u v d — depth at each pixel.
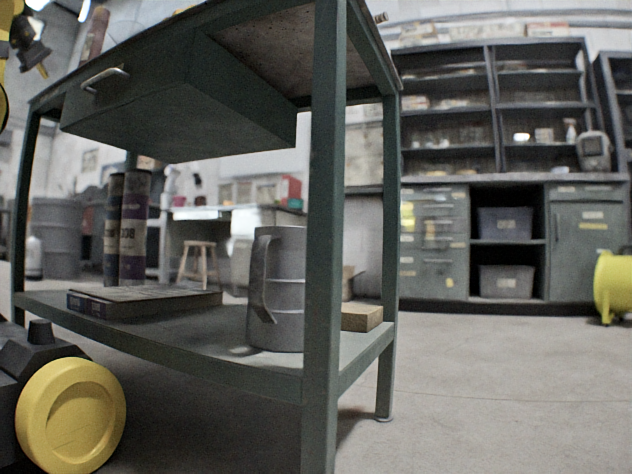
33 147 0.799
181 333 0.559
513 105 2.298
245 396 0.850
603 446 0.492
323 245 0.391
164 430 0.621
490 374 1.006
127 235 0.919
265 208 2.734
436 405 0.803
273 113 0.760
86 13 5.943
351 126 3.187
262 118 0.718
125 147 0.837
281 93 0.860
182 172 4.052
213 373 0.442
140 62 0.555
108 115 0.615
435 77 2.636
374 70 0.663
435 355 1.260
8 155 4.904
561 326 1.634
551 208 1.930
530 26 2.359
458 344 1.412
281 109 0.793
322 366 0.380
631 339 1.209
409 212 2.302
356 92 0.813
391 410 0.747
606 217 1.776
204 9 0.510
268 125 0.741
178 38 0.517
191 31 0.509
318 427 0.376
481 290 2.190
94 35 0.836
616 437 0.510
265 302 0.502
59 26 5.493
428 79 2.679
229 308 0.853
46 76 0.860
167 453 0.538
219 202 3.772
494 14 2.718
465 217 2.151
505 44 2.341
